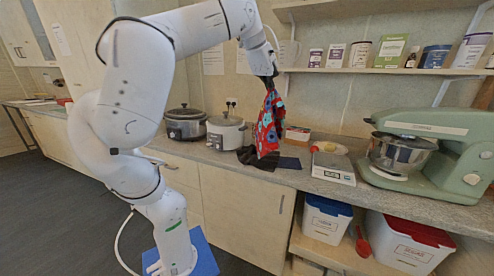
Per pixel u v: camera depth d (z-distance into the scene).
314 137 1.168
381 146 0.658
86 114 0.243
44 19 1.149
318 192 0.678
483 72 0.612
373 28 0.864
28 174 2.111
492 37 0.722
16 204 1.638
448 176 0.599
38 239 1.307
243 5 0.339
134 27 0.209
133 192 0.333
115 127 0.219
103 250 1.242
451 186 0.604
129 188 0.323
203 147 1.016
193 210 1.133
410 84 0.883
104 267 1.134
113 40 0.201
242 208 0.924
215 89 1.383
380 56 0.747
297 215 1.087
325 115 1.109
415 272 0.758
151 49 0.222
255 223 0.925
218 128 0.880
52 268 1.119
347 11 0.810
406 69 0.693
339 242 0.880
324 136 1.137
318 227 0.884
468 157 0.556
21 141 2.665
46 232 1.365
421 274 0.750
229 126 0.897
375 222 0.878
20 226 1.410
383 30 0.851
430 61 0.694
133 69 0.214
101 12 0.912
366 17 0.860
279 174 0.759
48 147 2.273
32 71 2.628
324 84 1.047
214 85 1.373
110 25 0.215
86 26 1.001
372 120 0.705
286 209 0.798
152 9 1.069
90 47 1.057
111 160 0.287
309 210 0.864
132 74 0.215
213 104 1.446
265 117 0.632
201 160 0.895
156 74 0.236
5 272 1.088
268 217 0.867
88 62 1.121
